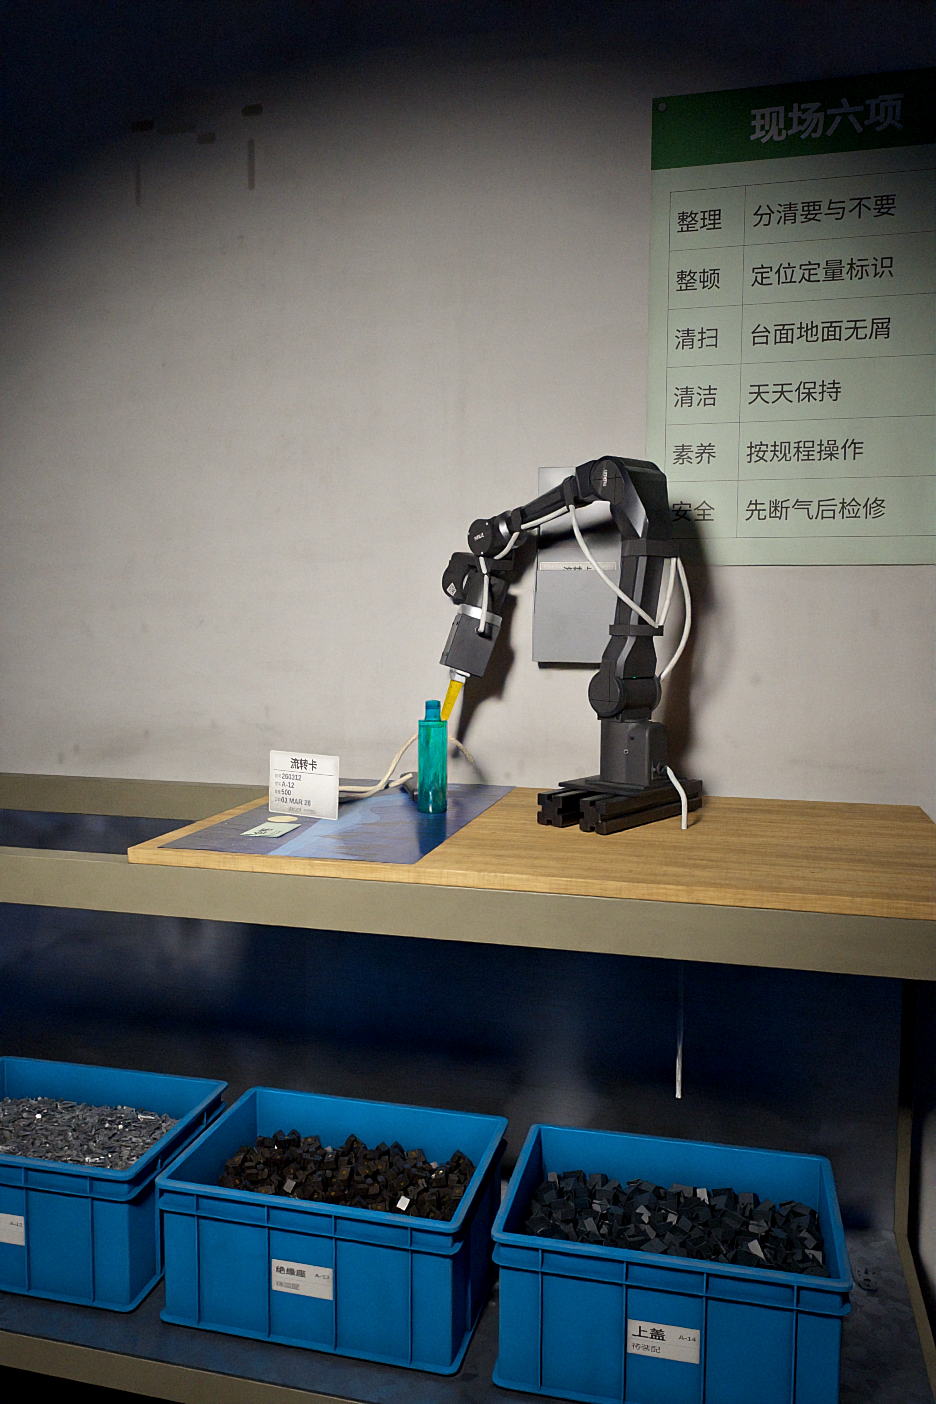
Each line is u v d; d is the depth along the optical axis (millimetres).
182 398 1861
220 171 1813
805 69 1575
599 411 1685
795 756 1649
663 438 1658
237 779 1888
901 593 1594
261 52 1780
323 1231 1308
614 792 1412
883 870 1181
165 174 1838
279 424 1820
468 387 1734
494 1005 1723
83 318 1897
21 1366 1363
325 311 1785
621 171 1650
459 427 1743
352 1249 1305
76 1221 1404
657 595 1435
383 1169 1506
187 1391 1304
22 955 1940
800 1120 1616
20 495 1955
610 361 1675
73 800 1893
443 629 1774
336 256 1773
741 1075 1633
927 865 1205
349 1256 1307
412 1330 1293
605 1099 1689
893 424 1575
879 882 1128
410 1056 1766
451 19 1698
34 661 1973
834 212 1574
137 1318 1387
